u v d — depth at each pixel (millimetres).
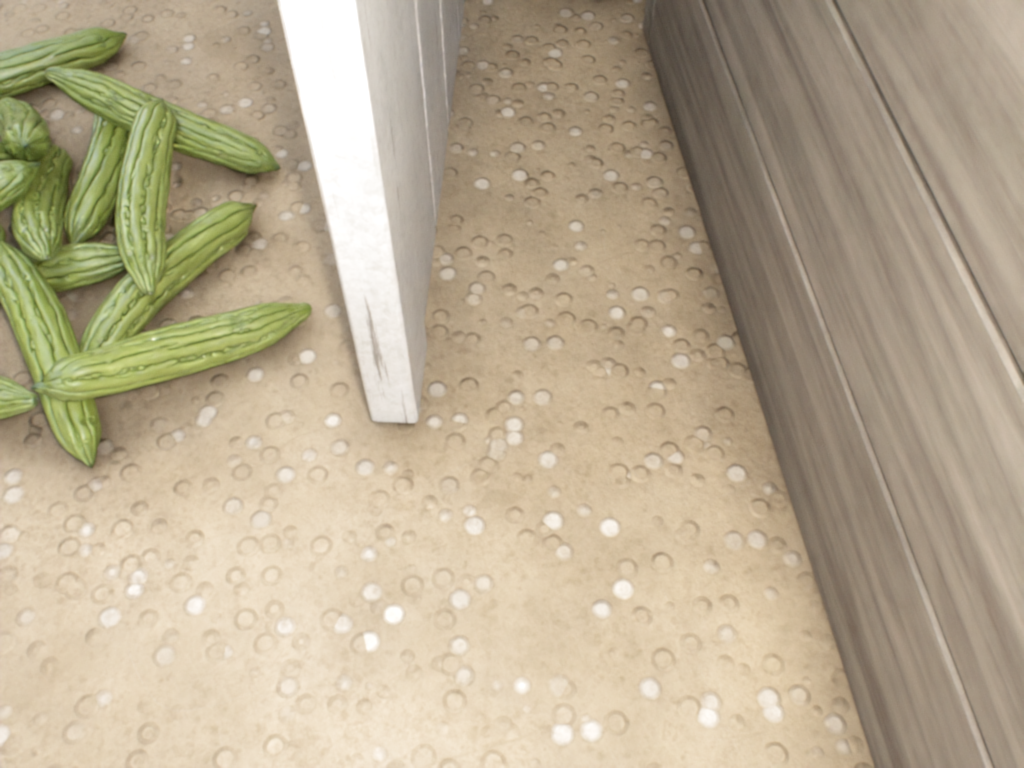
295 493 669
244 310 715
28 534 651
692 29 775
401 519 658
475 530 653
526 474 676
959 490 439
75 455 665
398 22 537
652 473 677
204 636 613
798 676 600
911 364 471
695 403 709
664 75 876
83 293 765
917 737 506
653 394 713
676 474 677
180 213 811
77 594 627
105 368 653
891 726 537
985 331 405
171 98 889
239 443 690
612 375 722
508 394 713
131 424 699
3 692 593
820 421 594
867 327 515
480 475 676
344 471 678
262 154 818
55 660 604
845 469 563
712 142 753
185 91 895
